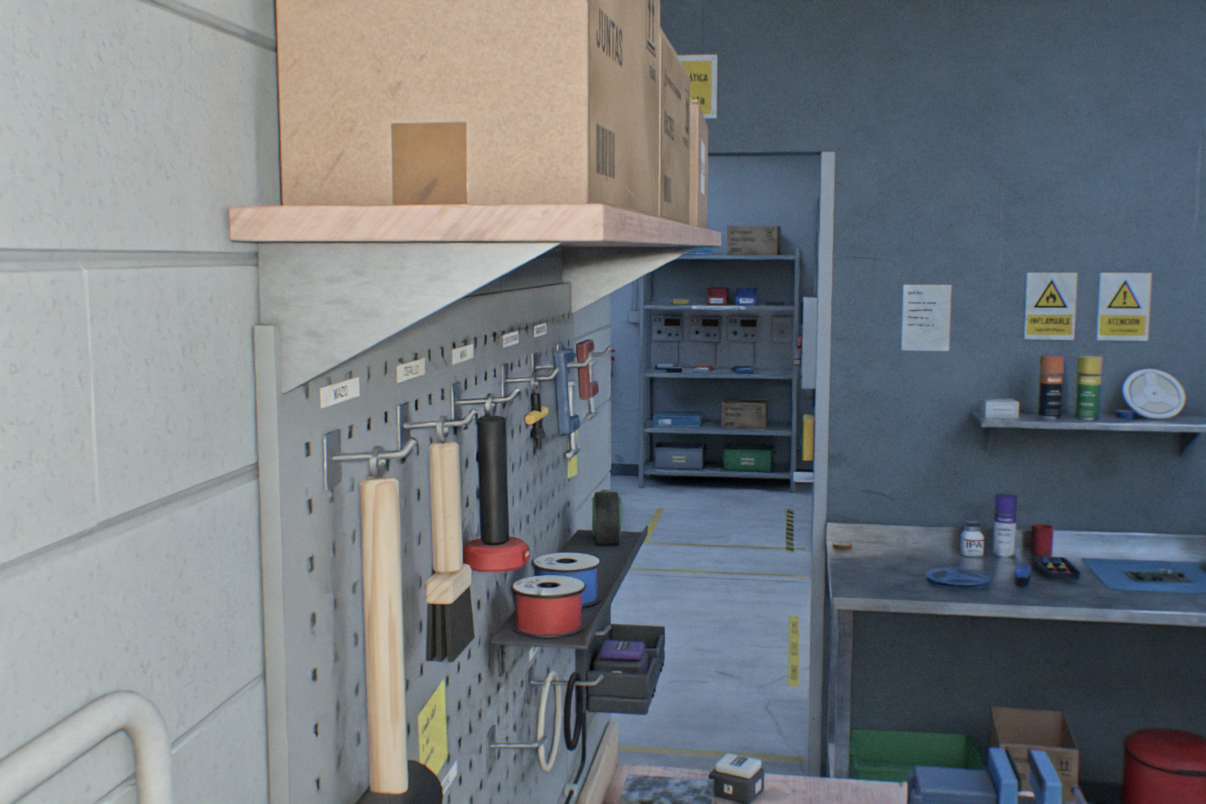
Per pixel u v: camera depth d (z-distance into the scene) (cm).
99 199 57.0
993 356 385.9
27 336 51.8
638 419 980.5
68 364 54.7
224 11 68.9
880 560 374.1
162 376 62.9
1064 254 378.8
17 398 51.2
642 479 935.9
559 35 68.6
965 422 389.7
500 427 110.4
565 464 166.7
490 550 109.9
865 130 383.8
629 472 987.0
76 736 52.6
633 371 976.4
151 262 62.1
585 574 134.1
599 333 203.6
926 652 400.7
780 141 388.3
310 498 78.6
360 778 88.9
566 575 133.4
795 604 629.5
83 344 55.9
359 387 87.0
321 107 71.9
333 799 83.6
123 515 59.9
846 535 398.4
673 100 110.5
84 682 56.5
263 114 74.2
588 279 168.1
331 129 71.9
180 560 65.2
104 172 57.3
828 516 400.4
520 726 141.9
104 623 58.1
